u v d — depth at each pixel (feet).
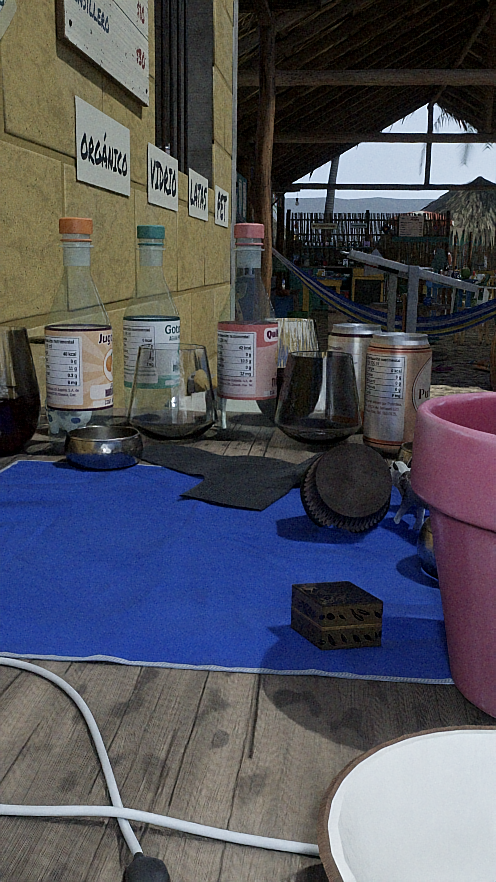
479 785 0.855
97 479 2.488
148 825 0.975
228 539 1.959
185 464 2.657
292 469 2.547
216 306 9.394
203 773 1.075
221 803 1.016
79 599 1.612
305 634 1.444
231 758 1.108
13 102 3.391
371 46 31.725
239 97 28.014
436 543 1.235
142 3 5.304
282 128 37.193
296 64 27.631
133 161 5.402
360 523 1.953
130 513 2.150
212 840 0.951
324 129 43.801
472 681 1.217
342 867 0.671
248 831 0.967
